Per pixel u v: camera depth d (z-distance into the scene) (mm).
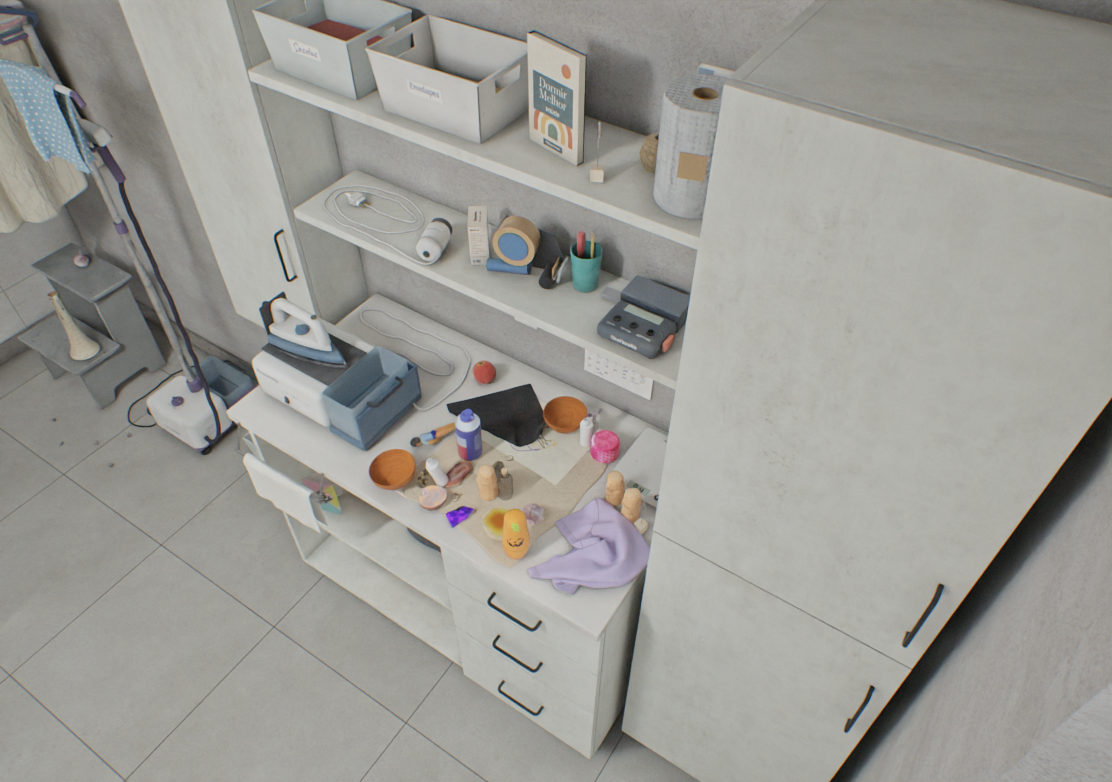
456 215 2095
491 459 2118
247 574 2908
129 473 3213
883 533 1296
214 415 3137
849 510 1307
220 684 2632
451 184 2064
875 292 1033
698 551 1624
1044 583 1078
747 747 2045
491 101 1569
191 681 2638
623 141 1622
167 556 2956
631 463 2091
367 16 1810
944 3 1147
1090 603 858
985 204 888
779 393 1235
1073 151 872
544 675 2166
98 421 3397
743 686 1862
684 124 1317
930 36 1070
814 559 1434
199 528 3039
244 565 2933
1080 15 1118
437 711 2578
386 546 2476
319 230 2304
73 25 2604
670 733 2261
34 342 3356
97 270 3283
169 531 3029
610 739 2524
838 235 1012
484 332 2385
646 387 2121
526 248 1831
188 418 3145
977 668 1227
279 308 2119
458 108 1574
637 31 1509
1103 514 962
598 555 1890
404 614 2688
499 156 1578
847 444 1221
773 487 1377
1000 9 1134
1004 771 878
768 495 1397
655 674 2082
